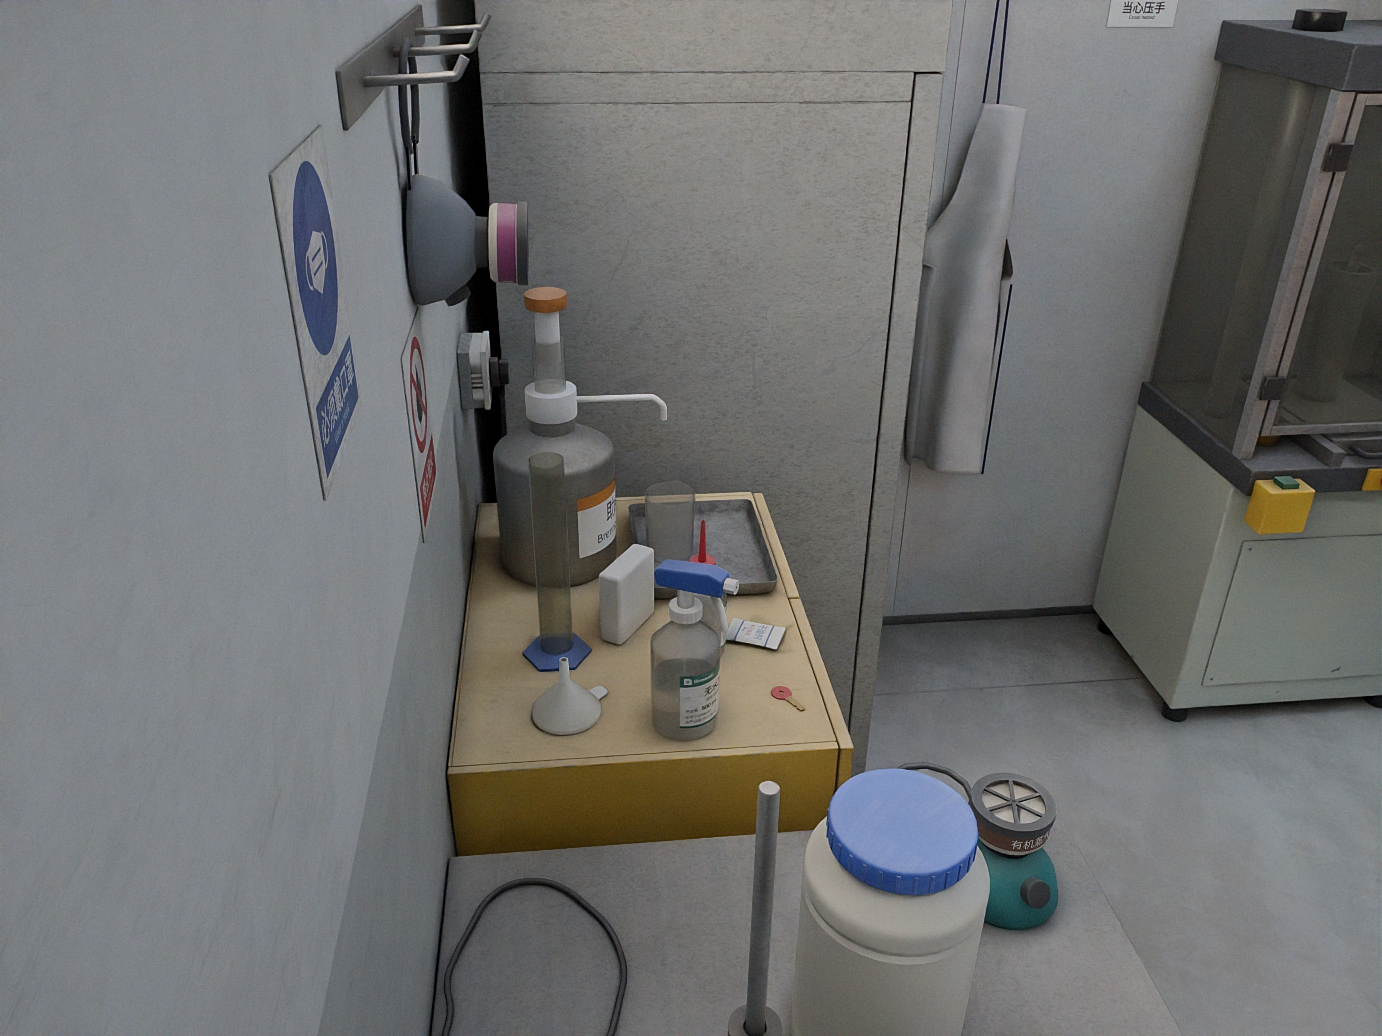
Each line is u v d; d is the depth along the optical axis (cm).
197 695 44.3
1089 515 297.3
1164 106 246.6
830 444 183.4
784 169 160.8
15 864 29.7
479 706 129.7
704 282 167.7
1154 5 235.8
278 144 60.9
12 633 30.1
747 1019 68.4
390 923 83.9
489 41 148.3
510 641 141.2
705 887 115.3
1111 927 111.3
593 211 160.7
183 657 42.9
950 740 265.1
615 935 109.1
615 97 153.5
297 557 61.0
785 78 154.8
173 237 43.9
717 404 177.6
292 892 57.0
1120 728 269.7
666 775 123.2
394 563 93.1
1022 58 238.3
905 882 83.3
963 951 86.8
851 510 190.0
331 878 65.6
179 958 41.1
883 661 292.5
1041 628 306.6
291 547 59.8
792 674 135.8
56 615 32.7
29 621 31.1
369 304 86.8
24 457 31.2
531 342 169.2
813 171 161.4
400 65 100.2
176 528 42.8
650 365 173.1
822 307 171.7
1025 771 255.9
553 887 114.8
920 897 84.6
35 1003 30.4
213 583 46.8
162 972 39.4
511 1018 101.5
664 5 148.6
